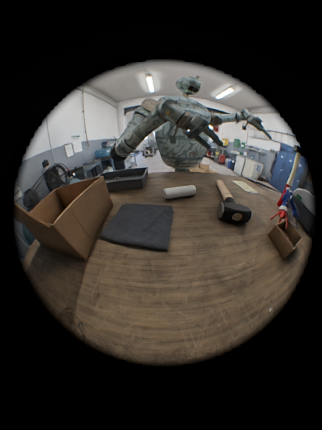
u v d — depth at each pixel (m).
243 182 0.479
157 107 0.211
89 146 1.871
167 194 0.306
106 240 0.207
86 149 1.789
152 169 3.763
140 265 0.165
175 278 0.146
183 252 0.184
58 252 0.162
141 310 0.104
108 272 0.150
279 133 1.106
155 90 1.933
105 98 1.642
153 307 0.109
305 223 0.145
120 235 0.213
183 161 0.551
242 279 0.124
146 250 0.190
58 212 0.267
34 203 0.483
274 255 0.137
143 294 0.125
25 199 0.401
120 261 0.170
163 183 0.438
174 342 0.063
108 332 0.065
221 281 0.131
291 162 0.956
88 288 0.118
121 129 3.343
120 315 0.093
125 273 0.152
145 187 0.413
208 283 0.133
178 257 0.177
